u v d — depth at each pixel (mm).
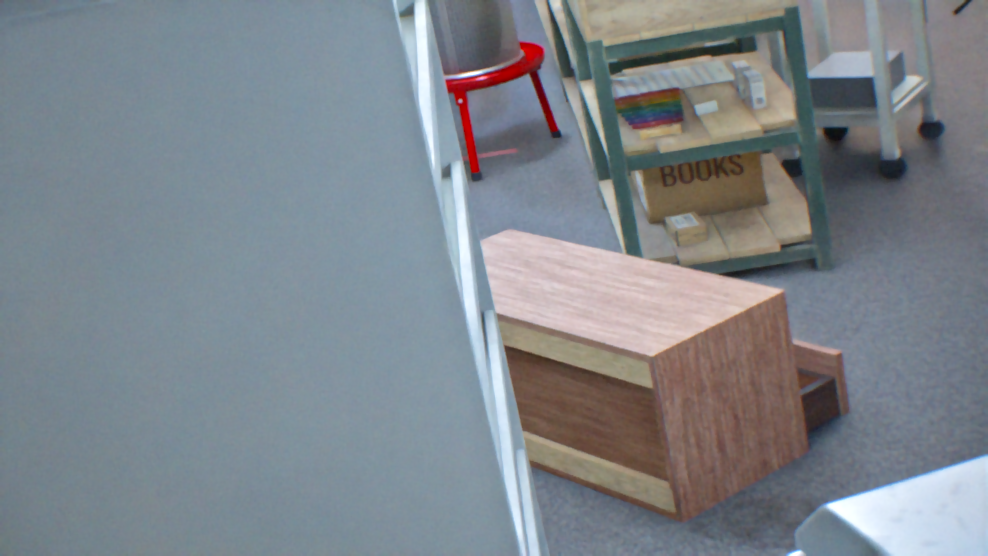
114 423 1438
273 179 1352
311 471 1454
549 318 3600
